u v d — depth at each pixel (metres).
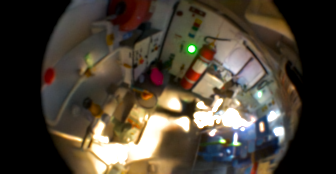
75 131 0.160
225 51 1.724
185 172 1.139
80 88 0.204
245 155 0.684
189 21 1.496
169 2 0.925
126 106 0.681
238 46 1.466
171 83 2.590
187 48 2.045
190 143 1.651
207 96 2.551
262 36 0.395
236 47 1.511
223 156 0.937
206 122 2.128
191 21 1.483
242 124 1.040
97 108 0.276
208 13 1.203
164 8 1.000
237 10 0.371
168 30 1.787
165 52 2.321
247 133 0.945
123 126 0.889
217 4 0.273
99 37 0.210
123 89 0.675
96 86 0.320
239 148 0.929
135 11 0.269
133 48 0.416
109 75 0.410
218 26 1.349
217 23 1.304
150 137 1.508
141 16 0.304
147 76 1.291
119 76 0.532
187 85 2.418
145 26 0.366
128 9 0.258
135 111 1.092
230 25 1.198
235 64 1.817
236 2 0.247
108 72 0.389
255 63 1.492
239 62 1.721
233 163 0.797
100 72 0.320
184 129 1.843
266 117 0.618
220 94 1.418
